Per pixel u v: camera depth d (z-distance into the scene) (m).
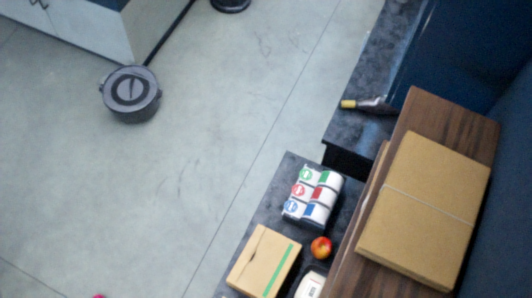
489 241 0.921
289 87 3.048
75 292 2.425
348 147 1.865
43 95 2.942
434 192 1.034
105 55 2.915
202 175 2.759
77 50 3.106
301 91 3.040
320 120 2.955
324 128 2.932
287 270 1.572
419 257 0.969
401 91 1.468
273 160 2.822
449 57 1.259
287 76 3.085
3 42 3.116
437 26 1.189
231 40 3.191
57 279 2.447
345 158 1.974
